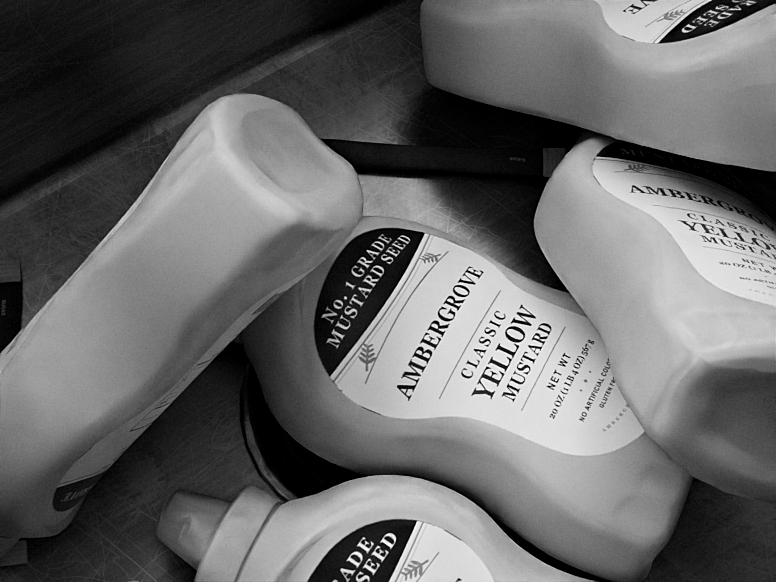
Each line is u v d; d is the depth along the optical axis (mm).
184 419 605
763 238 549
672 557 602
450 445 553
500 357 563
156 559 587
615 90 546
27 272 620
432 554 531
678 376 476
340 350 557
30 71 571
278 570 528
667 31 540
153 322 492
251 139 497
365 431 551
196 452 602
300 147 534
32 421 499
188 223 477
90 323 498
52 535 547
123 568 585
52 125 607
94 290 496
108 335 497
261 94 654
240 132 490
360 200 530
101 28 575
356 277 571
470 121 657
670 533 545
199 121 494
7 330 604
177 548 553
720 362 472
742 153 535
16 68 565
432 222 641
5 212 627
